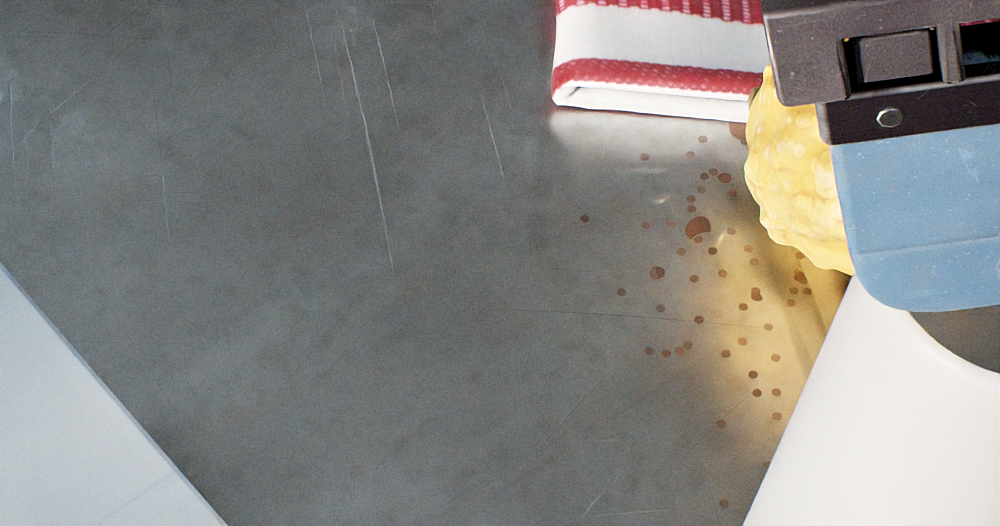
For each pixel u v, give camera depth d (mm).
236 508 588
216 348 613
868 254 392
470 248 630
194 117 653
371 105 655
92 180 641
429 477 593
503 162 645
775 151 583
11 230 632
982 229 384
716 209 637
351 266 627
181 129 650
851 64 362
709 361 612
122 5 674
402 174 643
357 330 616
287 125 651
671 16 654
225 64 663
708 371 610
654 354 613
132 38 668
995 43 359
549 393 606
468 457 596
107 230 632
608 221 635
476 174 643
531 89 659
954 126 363
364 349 613
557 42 655
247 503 589
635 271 626
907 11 342
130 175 642
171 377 608
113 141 648
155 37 668
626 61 645
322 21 671
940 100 358
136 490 569
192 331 616
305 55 664
